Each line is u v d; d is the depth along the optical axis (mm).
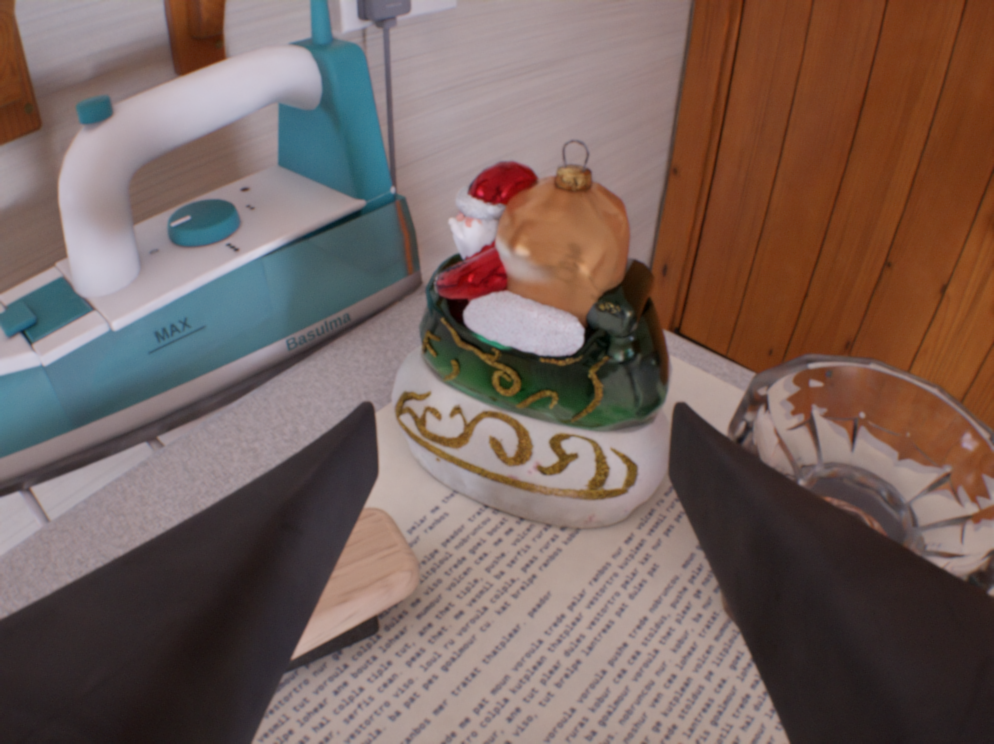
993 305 965
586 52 895
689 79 1132
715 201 1243
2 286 436
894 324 1111
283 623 91
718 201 1239
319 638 188
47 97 403
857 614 67
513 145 864
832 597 71
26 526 530
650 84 1076
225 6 480
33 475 274
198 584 75
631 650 213
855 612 67
